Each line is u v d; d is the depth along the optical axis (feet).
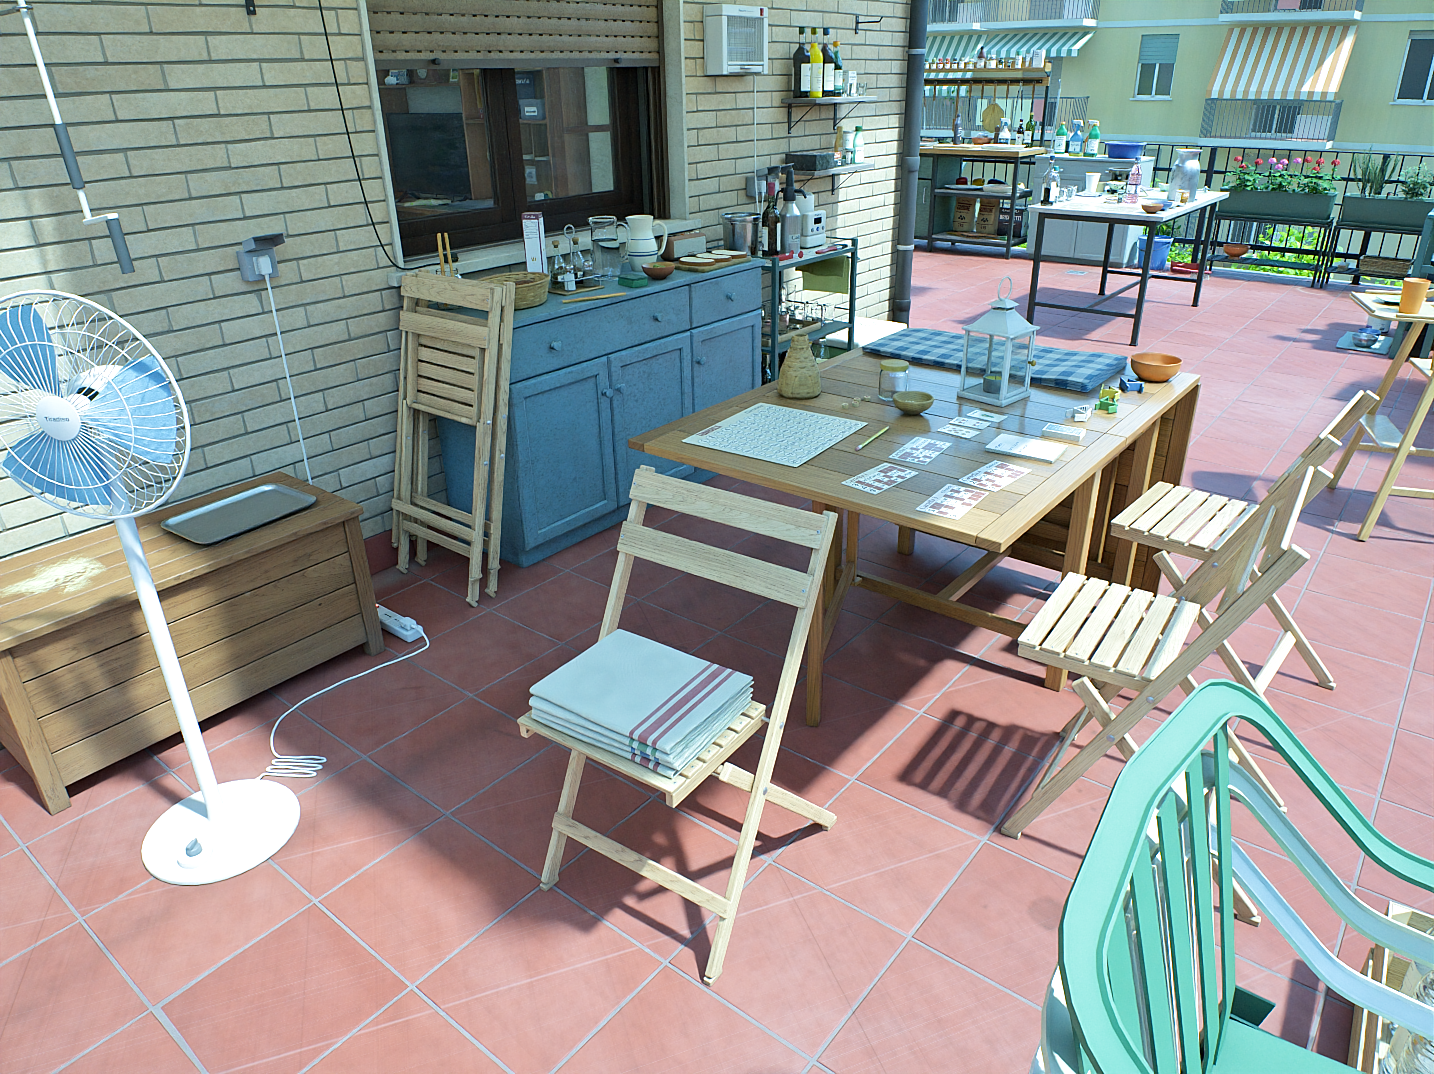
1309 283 24.236
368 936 6.073
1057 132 26.747
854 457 6.753
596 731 5.301
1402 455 10.457
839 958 5.869
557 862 6.418
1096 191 21.136
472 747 7.806
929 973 5.754
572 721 5.369
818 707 7.872
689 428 7.370
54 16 7.008
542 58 10.830
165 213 7.989
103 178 7.558
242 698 8.134
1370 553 10.616
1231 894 3.107
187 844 6.662
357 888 6.442
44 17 6.961
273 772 7.538
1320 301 22.318
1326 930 5.952
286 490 8.742
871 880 6.440
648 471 6.142
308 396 9.447
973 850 6.671
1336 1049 5.210
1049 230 27.039
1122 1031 1.996
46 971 5.828
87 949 5.983
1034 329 7.650
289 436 9.412
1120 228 25.829
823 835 6.834
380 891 6.416
